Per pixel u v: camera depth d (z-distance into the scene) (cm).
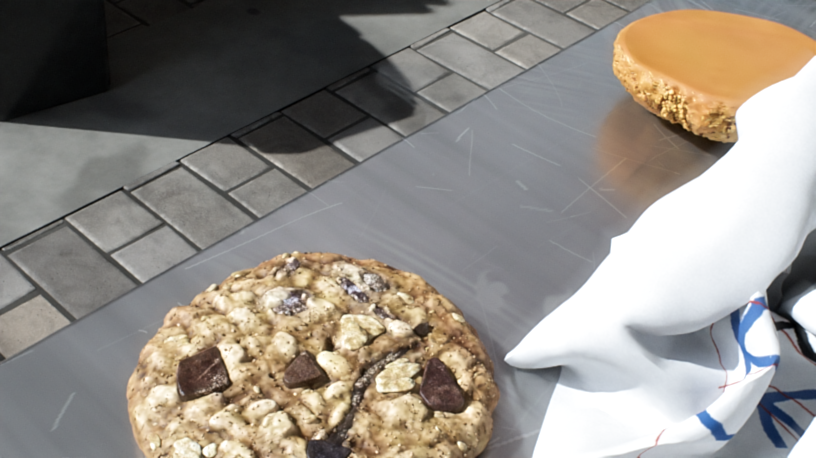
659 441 23.9
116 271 158.4
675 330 24.5
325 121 188.7
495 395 26.9
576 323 25.7
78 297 154.1
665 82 34.5
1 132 182.5
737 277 24.3
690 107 34.0
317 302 28.1
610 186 34.4
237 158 179.9
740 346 24.9
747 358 24.9
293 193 173.6
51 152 178.9
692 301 24.4
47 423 26.5
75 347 28.4
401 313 28.2
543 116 37.2
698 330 26.0
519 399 27.6
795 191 24.4
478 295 30.4
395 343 27.3
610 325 24.5
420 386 26.3
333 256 30.0
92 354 28.3
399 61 204.1
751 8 43.4
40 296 154.1
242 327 27.6
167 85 194.9
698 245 24.5
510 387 27.9
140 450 26.0
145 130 184.5
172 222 167.2
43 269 158.1
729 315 24.9
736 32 37.4
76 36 182.0
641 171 35.0
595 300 25.4
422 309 28.3
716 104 33.5
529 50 208.6
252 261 31.2
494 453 26.3
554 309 30.1
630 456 24.2
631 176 34.8
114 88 193.6
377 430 25.3
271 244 31.7
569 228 32.8
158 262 160.2
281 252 31.5
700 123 34.0
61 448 26.0
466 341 27.8
